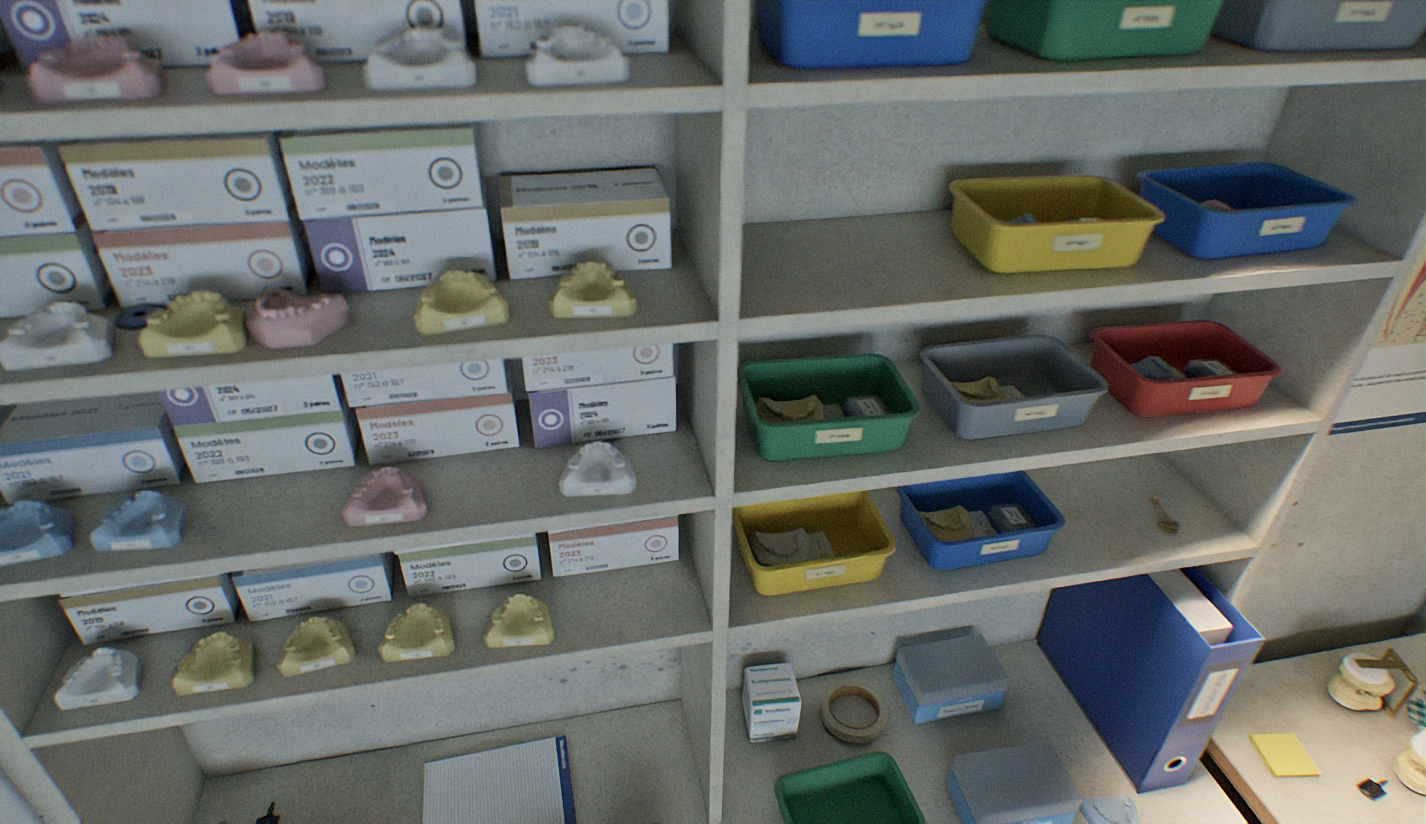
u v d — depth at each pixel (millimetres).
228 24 667
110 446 840
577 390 911
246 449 872
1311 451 1037
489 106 624
